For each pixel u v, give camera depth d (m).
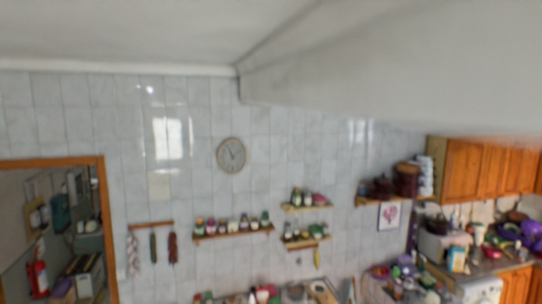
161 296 2.650
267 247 2.897
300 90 1.099
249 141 2.642
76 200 4.053
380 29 0.620
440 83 0.475
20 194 2.929
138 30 1.155
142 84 2.290
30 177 3.117
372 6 0.614
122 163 2.348
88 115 2.215
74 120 2.192
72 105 2.171
